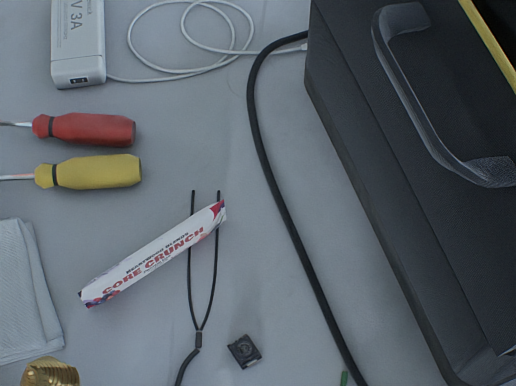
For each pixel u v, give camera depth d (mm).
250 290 725
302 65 826
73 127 767
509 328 539
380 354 699
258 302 721
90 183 750
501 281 543
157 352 702
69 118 769
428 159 589
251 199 763
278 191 758
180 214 757
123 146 779
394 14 583
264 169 768
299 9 857
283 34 843
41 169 750
